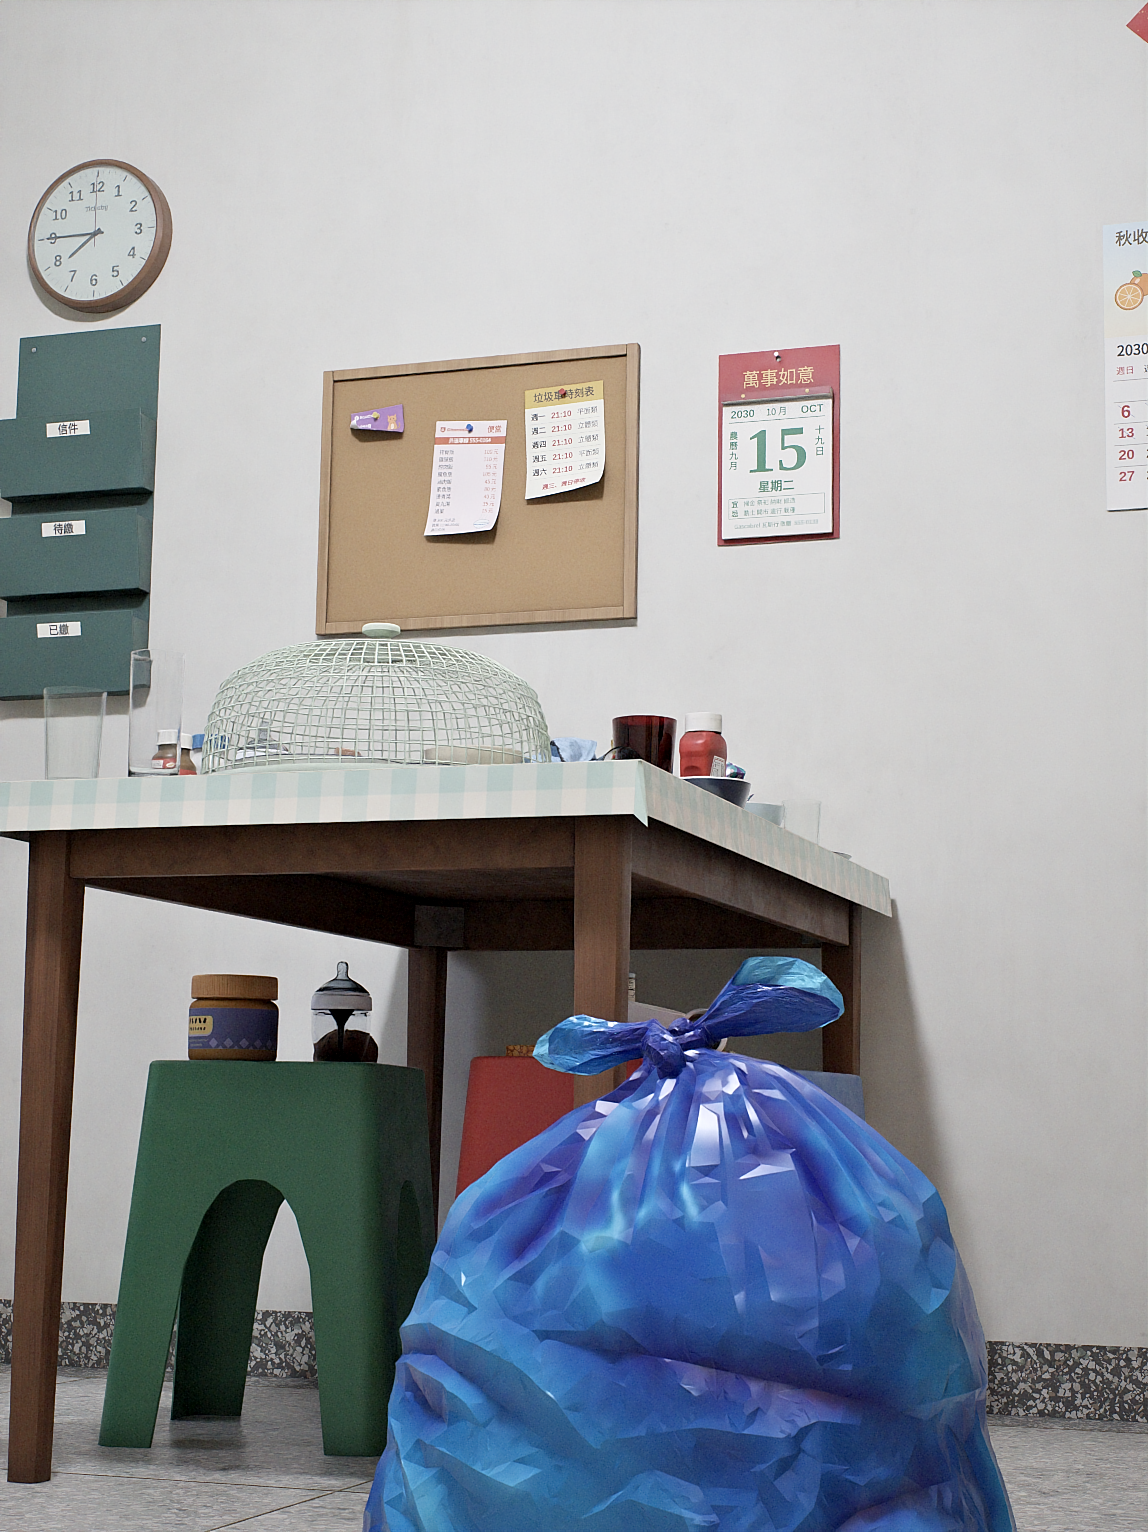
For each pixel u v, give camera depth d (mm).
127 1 4324
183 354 4189
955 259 3772
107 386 4224
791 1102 1948
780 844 3043
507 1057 2723
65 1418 3285
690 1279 1860
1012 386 3715
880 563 3743
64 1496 2593
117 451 4145
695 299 3901
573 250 3981
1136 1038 3524
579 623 3888
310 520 4067
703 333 3888
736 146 3914
